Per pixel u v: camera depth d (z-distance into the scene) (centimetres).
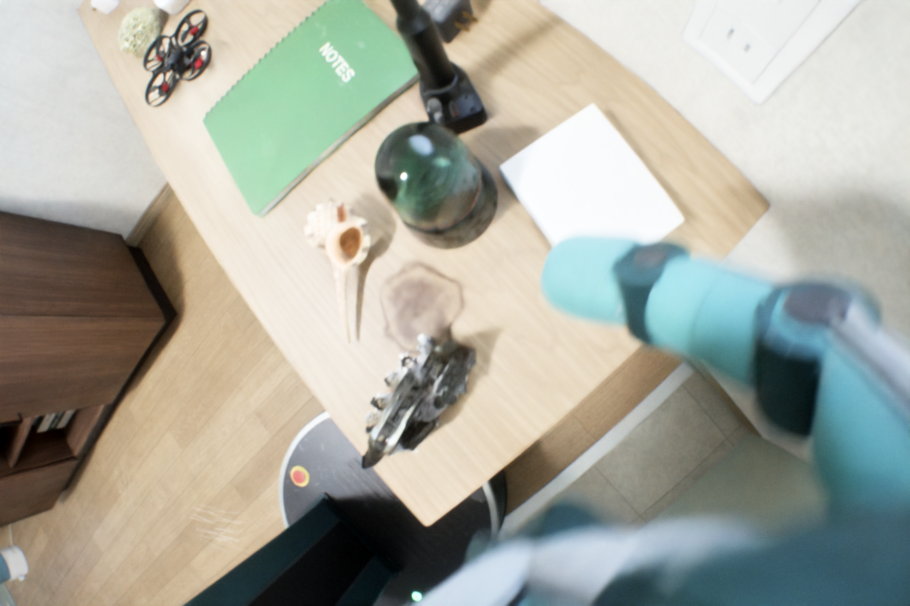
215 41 41.1
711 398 94.9
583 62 32.3
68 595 146.9
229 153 38.0
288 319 37.0
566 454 102.0
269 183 36.7
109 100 89.4
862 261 23.2
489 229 33.5
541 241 32.6
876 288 23.4
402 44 34.6
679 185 30.5
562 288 9.4
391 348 34.8
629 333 8.7
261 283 37.7
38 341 79.2
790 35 15.8
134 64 44.4
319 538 76.3
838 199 21.8
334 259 32.5
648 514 96.7
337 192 36.4
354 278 35.7
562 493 101.7
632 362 99.7
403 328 34.6
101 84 84.2
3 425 80.2
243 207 38.6
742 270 6.4
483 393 33.1
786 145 23.0
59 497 146.4
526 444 32.2
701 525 78.7
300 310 36.7
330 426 88.7
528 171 30.4
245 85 38.1
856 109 16.0
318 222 31.3
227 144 38.1
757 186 29.2
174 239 131.3
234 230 38.7
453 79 30.9
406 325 34.5
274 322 37.3
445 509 33.3
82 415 125.9
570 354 31.8
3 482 96.5
